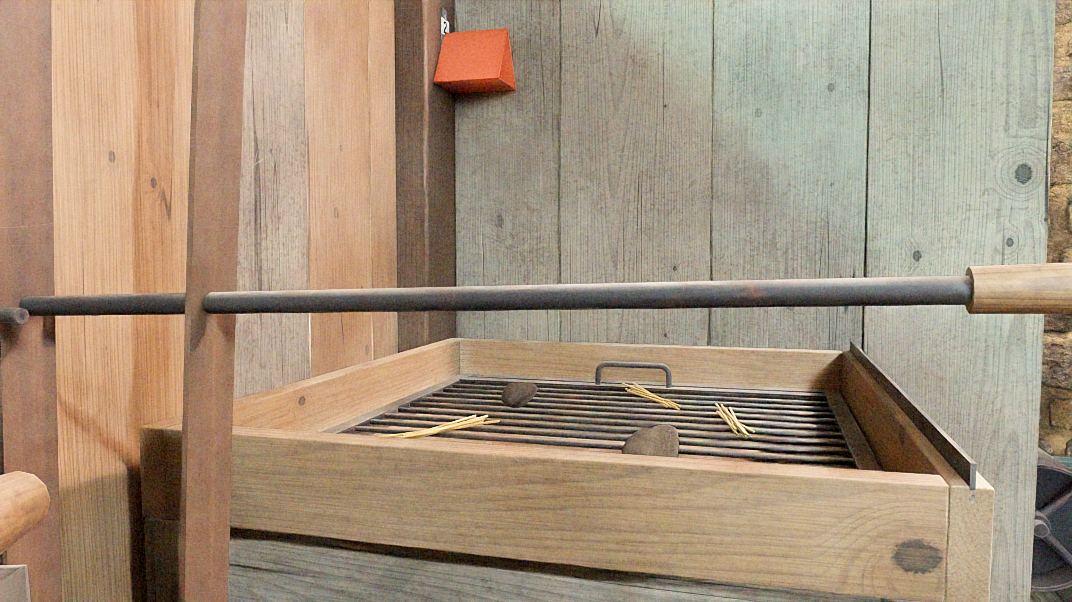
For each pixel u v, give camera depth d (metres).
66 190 0.766
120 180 0.832
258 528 0.726
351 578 0.726
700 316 1.465
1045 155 1.295
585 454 0.656
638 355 1.398
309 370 1.193
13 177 0.605
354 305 0.530
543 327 1.548
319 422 1.016
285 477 0.714
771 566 0.603
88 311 0.597
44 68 0.627
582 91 1.497
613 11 1.472
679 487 0.618
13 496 0.285
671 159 1.461
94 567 0.806
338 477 0.700
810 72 1.385
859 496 0.583
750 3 1.405
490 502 0.662
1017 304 0.413
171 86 0.901
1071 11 2.761
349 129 1.297
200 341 0.564
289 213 1.134
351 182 1.307
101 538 0.815
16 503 0.284
